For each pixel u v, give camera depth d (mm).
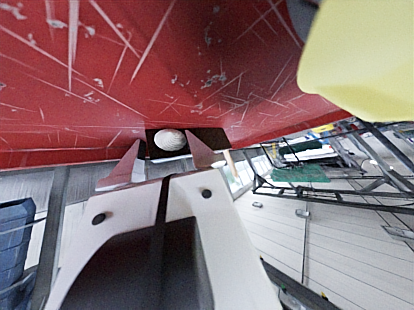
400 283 1265
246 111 119
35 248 1618
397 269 1392
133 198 54
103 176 2469
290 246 2015
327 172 6029
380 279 1332
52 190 1400
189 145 90
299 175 3452
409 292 1184
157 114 89
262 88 82
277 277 1099
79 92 54
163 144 95
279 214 3064
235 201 4597
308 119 223
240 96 87
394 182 2496
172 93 68
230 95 83
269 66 62
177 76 56
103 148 141
